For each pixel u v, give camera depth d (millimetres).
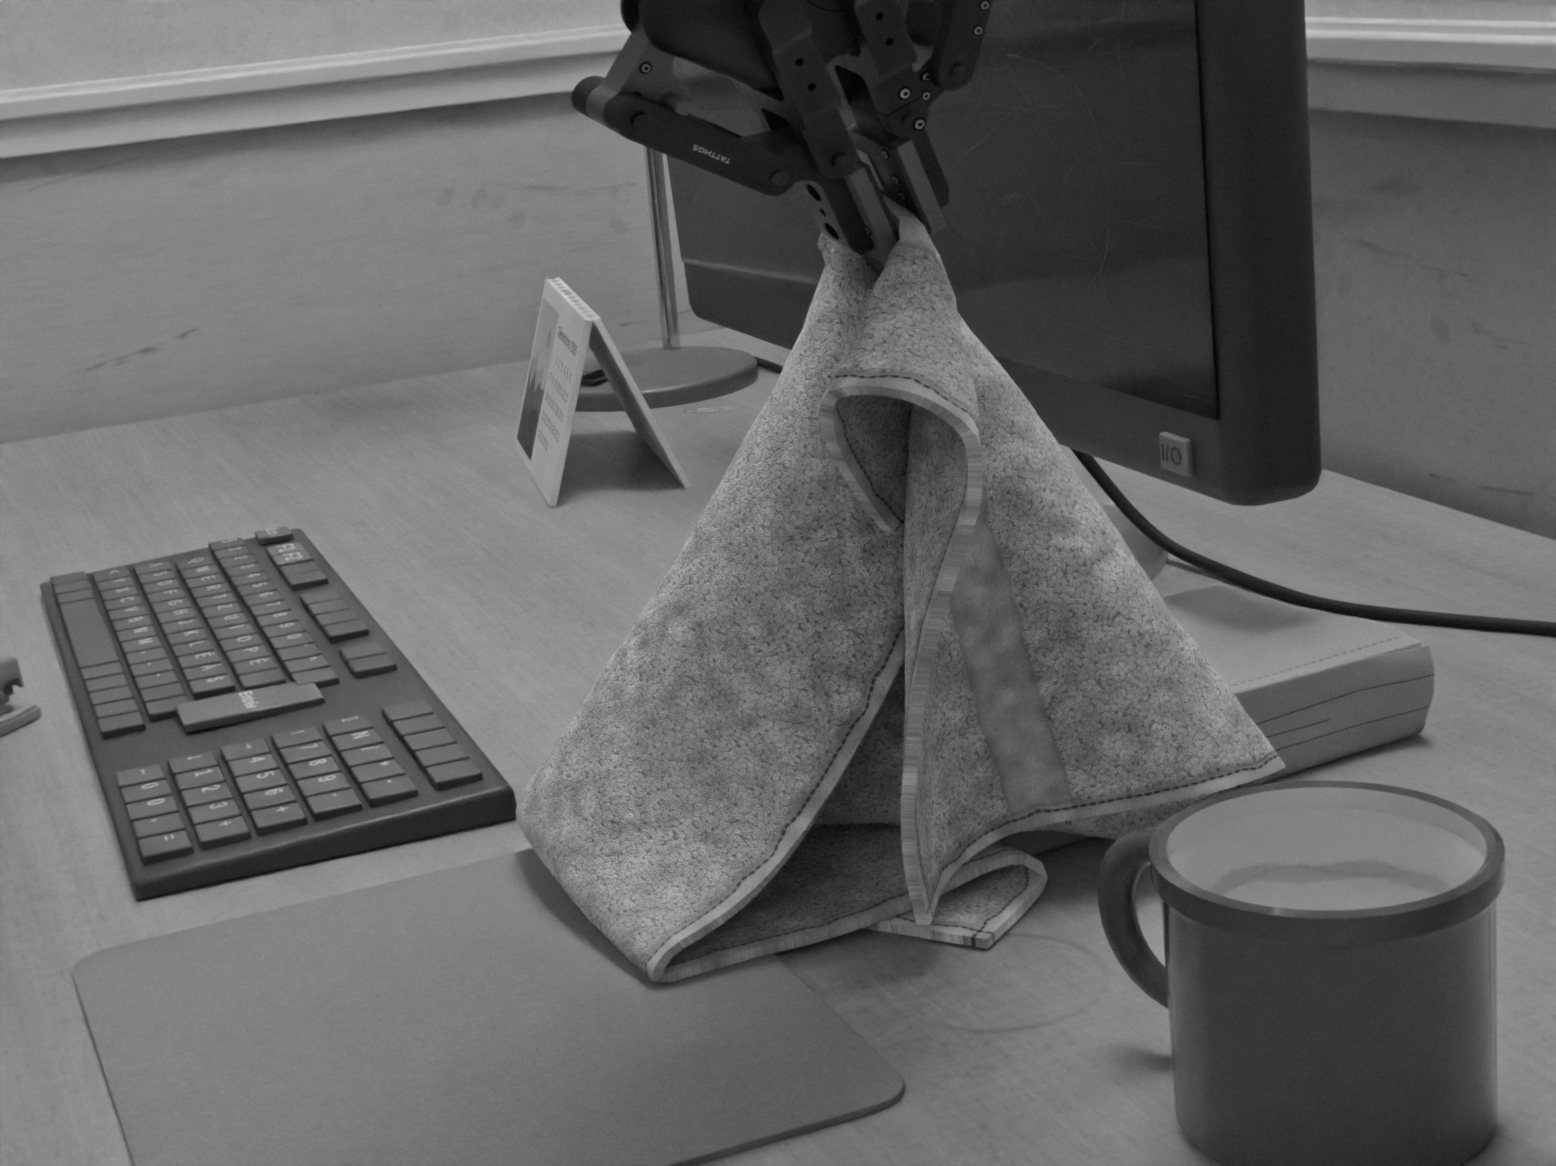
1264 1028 533
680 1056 632
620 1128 598
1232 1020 538
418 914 738
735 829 689
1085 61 818
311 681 937
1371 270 1131
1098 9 801
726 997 664
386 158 1626
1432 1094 537
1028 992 656
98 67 1533
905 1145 583
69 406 1593
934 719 680
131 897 778
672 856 696
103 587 1114
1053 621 687
